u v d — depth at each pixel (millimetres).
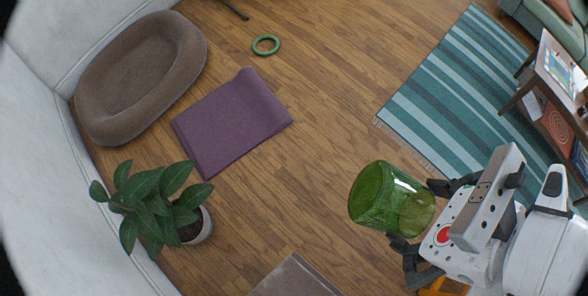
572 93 917
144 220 686
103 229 921
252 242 1160
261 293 622
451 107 1392
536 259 147
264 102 1355
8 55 754
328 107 1394
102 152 1308
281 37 1562
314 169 1280
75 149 1159
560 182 174
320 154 1305
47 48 1079
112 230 995
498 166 183
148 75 1401
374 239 1161
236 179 1263
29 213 493
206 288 1077
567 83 938
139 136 1342
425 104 1396
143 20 1423
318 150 1313
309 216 1203
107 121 1172
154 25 1452
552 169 192
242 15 1614
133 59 1445
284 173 1273
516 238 175
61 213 685
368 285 1085
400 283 1082
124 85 1394
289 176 1268
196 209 1057
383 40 1560
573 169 1075
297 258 680
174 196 1230
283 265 649
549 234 147
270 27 1594
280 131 1348
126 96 1341
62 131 1134
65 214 708
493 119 1368
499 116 1376
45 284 376
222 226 1184
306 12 1641
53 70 1210
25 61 968
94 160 1290
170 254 1128
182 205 932
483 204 171
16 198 461
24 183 546
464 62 1512
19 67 868
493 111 1388
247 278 1101
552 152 1287
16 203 449
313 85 1440
